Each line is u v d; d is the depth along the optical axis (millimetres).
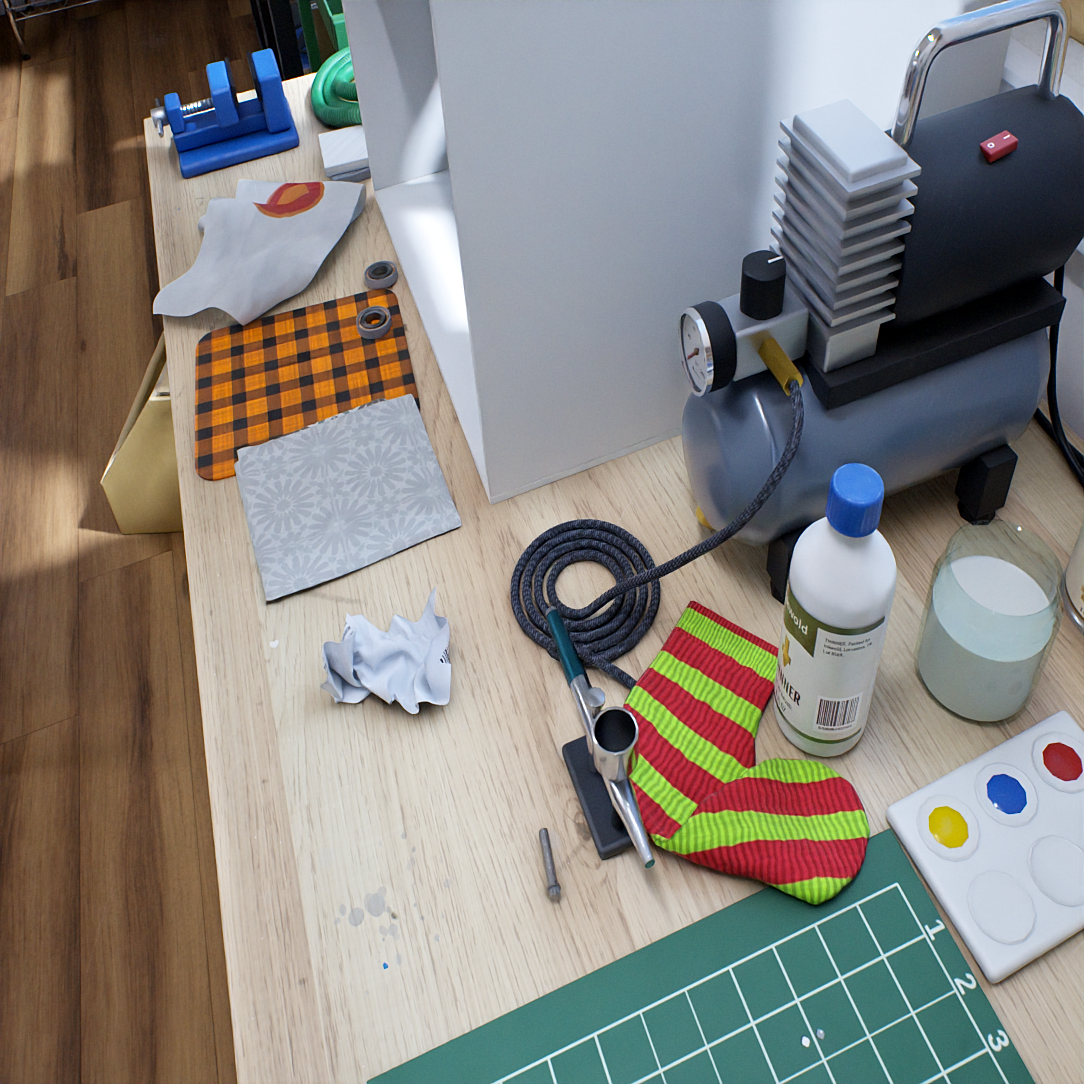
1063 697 587
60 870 1501
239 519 729
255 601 680
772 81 612
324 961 523
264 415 796
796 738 572
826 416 588
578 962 513
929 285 545
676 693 601
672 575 666
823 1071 470
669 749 577
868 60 628
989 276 560
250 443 777
